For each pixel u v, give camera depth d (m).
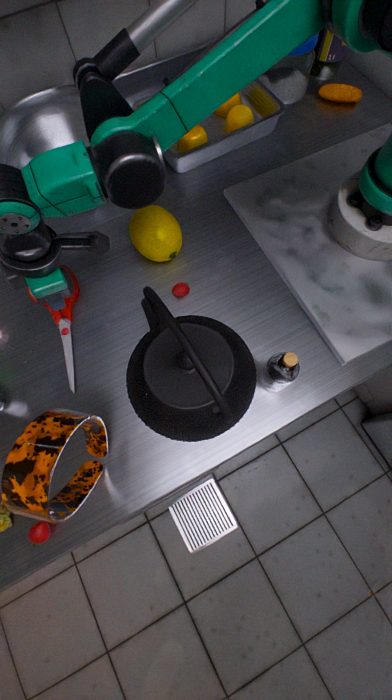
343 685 0.989
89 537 0.369
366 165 0.404
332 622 1.045
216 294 0.472
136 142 0.223
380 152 0.385
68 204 0.244
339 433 1.245
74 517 0.377
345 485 1.182
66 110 0.533
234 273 0.484
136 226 0.440
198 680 1.000
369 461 1.208
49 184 0.222
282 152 0.566
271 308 0.463
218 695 0.987
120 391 0.426
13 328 0.460
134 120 0.229
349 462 1.209
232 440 0.403
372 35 0.186
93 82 0.215
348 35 0.193
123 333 0.454
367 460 1.210
